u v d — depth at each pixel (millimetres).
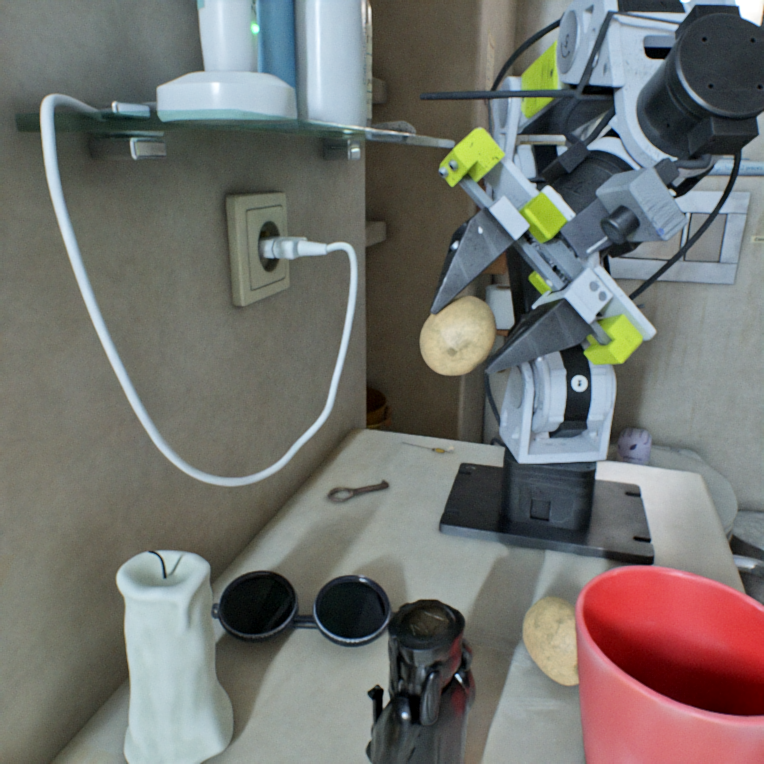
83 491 354
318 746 361
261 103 315
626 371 1801
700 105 310
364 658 424
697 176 391
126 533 393
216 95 310
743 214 1582
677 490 642
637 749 291
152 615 316
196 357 446
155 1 369
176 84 314
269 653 428
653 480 662
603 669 294
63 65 311
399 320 1559
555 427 531
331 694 396
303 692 397
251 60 326
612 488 625
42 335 316
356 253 735
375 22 1368
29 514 319
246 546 547
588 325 363
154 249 391
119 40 345
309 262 612
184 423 440
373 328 1586
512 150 563
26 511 317
